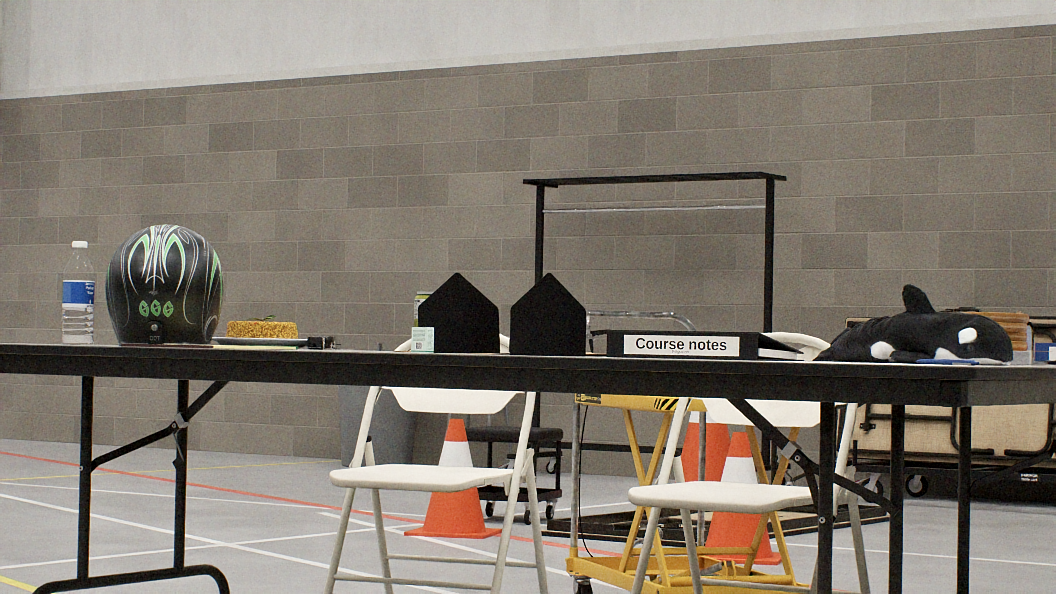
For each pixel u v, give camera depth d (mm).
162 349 3994
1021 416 10316
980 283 10867
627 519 8687
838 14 11519
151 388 14150
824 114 11404
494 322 3894
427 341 3749
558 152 12369
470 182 12720
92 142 14549
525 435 5005
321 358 3774
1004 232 10804
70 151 14667
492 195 12625
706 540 7416
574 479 5928
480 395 5134
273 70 13824
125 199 14350
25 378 14840
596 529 8063
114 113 14439
